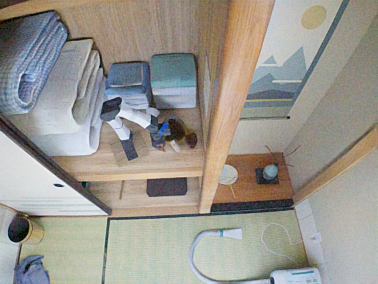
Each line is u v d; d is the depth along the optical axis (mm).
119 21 1325
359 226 1182
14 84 868
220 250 1824
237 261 1777
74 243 1827
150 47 1510
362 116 1146
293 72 1297
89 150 1305
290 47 1140
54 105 1025
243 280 1700
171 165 1378
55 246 1805
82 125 1175
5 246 1609
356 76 1166
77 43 1282
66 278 1674
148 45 1495
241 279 1704
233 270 1741
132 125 1539
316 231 1645
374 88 1041
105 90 1439
